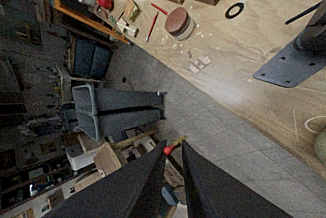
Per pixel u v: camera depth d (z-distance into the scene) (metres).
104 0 0.413
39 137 2.851
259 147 0.827
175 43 0.299
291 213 0.776
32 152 2.550
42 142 2.799
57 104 2.772
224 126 0.961
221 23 0.224
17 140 2.585
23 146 2.551
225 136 0.971
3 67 1.556
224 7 0.216
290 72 0.170
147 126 1.680
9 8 1.194
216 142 1.032
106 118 0.737
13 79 1.817
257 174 0.866
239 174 0.952
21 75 1.824
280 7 0.171
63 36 1.524
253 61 0.203
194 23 0.258
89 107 0.937
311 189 0.693
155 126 1.559
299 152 0.186
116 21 0.456
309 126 0.174
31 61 1.725
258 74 0.194
